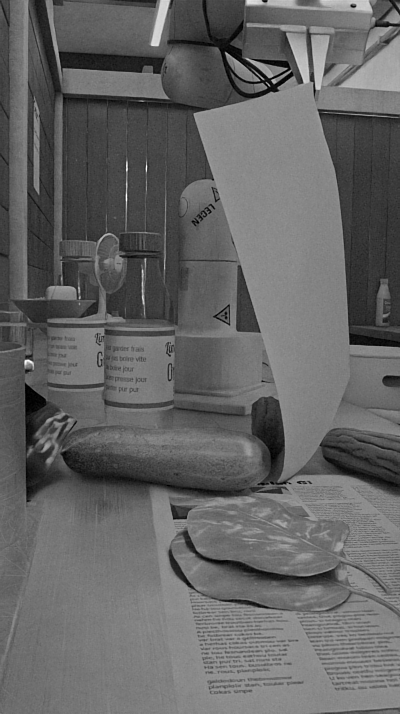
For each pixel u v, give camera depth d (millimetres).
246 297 3495
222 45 801
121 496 469
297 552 323
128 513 433
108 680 245
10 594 305
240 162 452
